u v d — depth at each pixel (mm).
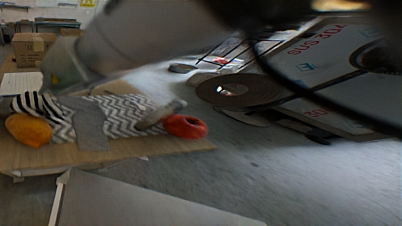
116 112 352
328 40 957
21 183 720
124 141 275
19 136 229
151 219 257
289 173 813
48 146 259
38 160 233
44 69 131
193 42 51
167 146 267
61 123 310
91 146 259
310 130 1146
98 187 303
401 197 717
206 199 682
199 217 262
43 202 650
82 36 86
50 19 3527
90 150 254
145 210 269
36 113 248
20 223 583
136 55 64
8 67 627
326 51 966
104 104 382
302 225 606
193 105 1424
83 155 244
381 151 977
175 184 739
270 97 1155
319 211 653
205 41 50
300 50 1061
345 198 705
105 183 310
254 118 1217
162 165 832
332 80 874
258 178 781
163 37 51
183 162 854
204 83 1566
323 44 974
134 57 65
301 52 1057
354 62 753
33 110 253
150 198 287
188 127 253
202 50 92
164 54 60
